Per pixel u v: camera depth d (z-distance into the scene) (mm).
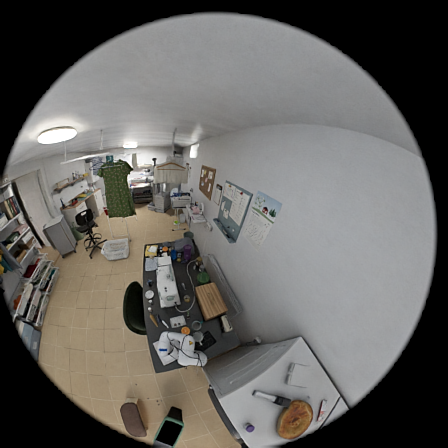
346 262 303
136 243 2301
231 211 1127
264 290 801
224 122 713
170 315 825
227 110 486
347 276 291
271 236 725
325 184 365
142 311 908
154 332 661
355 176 227
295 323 517
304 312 475
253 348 745
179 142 2244
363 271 224
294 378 219
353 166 222
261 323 816
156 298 918
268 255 760
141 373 572
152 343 581
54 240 967
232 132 927
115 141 1430
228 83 227
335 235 354
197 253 1536
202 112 561
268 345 620
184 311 885
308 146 382
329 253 383
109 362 501
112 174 1139
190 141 1996
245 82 203
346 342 193
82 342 485
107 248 1792
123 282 1503
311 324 415
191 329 766
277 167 597
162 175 1395
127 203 1499
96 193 2412
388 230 131
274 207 671
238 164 944
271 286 736
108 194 1269
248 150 793
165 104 423
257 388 211
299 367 265
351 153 209
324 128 268
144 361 714
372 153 126
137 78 142
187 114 607
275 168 612
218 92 303
